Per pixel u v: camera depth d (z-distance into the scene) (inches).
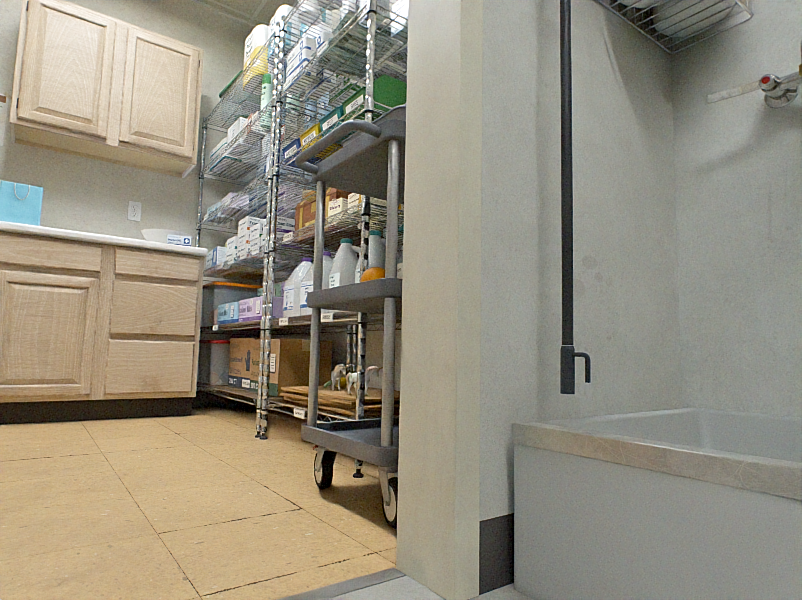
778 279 41.31
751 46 44.24
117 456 65.75
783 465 20.41
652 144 46.60
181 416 106.19
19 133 103.05
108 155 113.77
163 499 47.47
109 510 43.92
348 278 68.44
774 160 42.18
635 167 44.55
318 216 54.04
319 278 53.42
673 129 49.21
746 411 42.41
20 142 106.10
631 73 45.25
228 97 122.33
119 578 31.02
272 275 83.53
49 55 99.67
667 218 47.32
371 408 61.70
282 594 29.45
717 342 44.61
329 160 51.32
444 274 31.58
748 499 21.28
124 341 98.53
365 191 57.60
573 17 40.49
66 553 34.58
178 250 104.79
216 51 132.18
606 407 39.51
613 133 42.81
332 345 101.16
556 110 38.32
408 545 32.38
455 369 30.10
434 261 32.47
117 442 75.47
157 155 110.85
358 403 58.26
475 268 31.49
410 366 33.65
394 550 36.43
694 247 46.79
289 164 84.69
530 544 30.02
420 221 34.00
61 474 55.89
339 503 47.48
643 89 46.32
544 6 38.32
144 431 86.02
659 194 46.74
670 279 46.87
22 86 96.73
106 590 29.45
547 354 35.74
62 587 29.69
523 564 30.31
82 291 95.20
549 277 36.46
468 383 30.48
